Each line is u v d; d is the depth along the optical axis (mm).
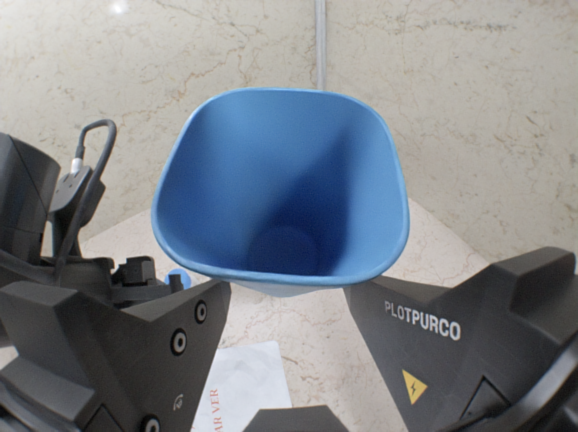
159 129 457
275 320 347
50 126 295
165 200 54
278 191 120
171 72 393
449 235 434
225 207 100
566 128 157
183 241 58
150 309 52
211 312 75
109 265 142
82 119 336
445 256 399
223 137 82
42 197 77
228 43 415
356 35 420
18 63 180
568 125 152
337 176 98
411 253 414
